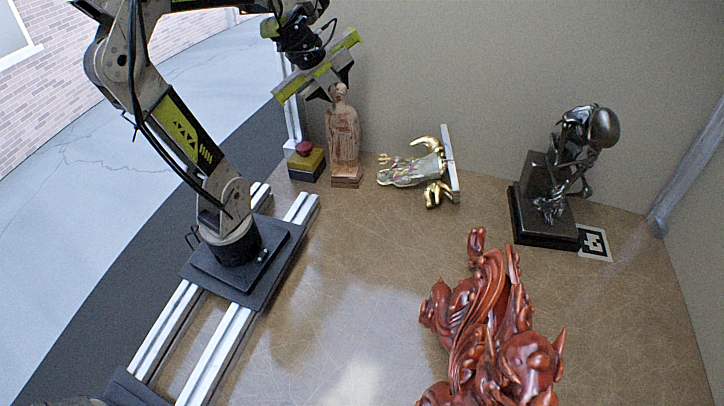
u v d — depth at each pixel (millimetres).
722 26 275
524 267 541
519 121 606
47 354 1074
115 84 228
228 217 444
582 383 366
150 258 1581
